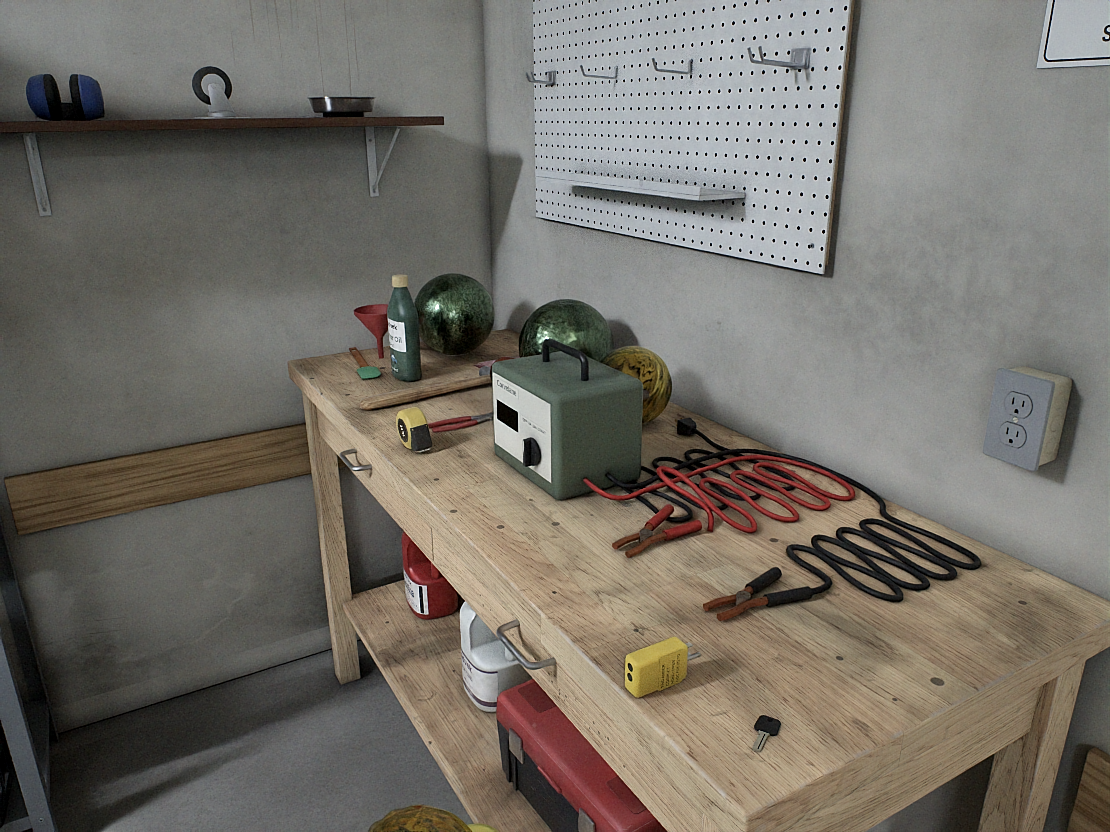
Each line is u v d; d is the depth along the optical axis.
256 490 2.154
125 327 1.888
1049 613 0.967
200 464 2.044
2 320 1.763
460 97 2.124
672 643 0.850
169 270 1.899
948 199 1.085
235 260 1.965
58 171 1.737
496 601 1.198
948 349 1.124
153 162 1.820
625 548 1.121
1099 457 0.976
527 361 1.365
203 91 1.702
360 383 1.819
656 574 1.057
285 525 2.223
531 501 1.259
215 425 2.053
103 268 1.831
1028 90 0.972
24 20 1.635
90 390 1.889
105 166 1.777
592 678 0.891
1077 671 1.003
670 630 0.943
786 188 1.294
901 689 0.843
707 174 1.445
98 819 1.821
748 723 0.798
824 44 1.184
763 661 0.888
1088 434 0.982
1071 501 1.014
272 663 2.322
